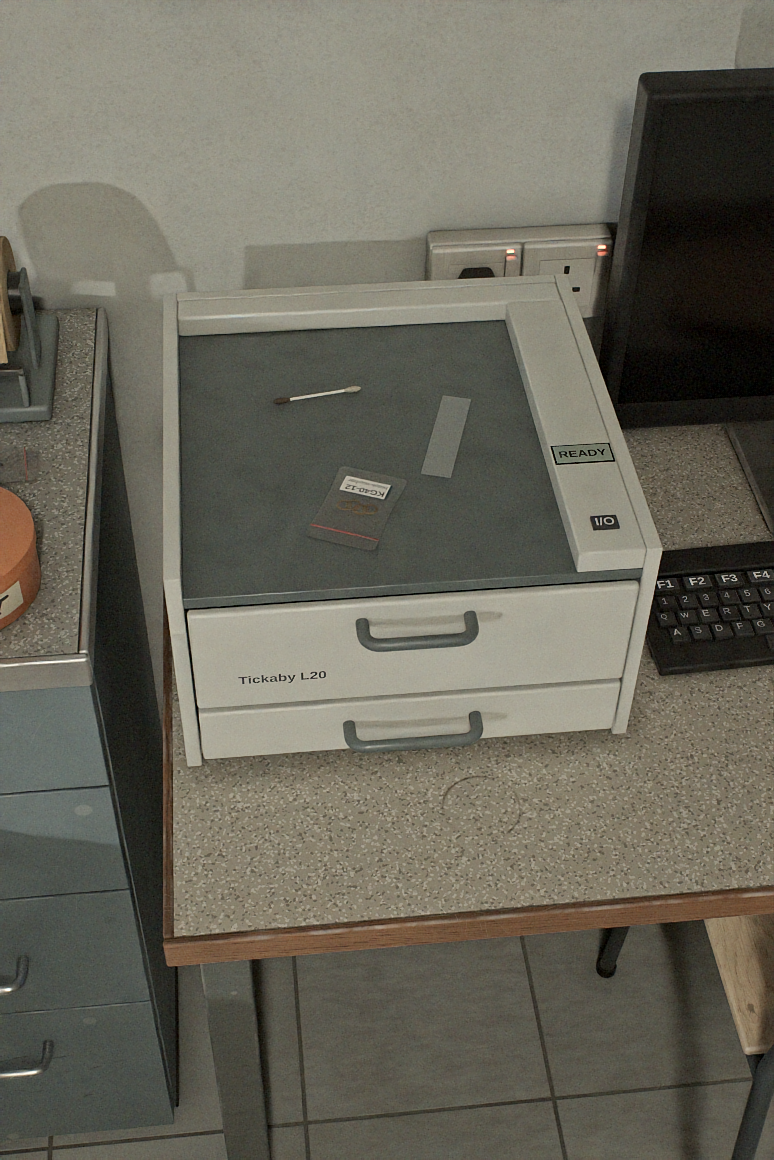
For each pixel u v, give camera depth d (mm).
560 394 1196
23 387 1237
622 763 1199
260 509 1121
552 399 1191
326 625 1078
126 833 1312
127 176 1304
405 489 1140
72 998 1438
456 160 1328
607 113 1312
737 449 1471
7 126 1259
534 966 1909
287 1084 1789
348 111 1284
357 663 1110
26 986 1414
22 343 1318
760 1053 1353
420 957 1916
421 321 1294
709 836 1149
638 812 1164
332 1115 1762
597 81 1289
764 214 1220
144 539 1608
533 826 1153
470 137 1314
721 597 1313
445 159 1326
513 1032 1843
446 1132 1749
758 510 1422
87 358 1330
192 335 1279
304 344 1274
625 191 1221
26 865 1278
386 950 1923
